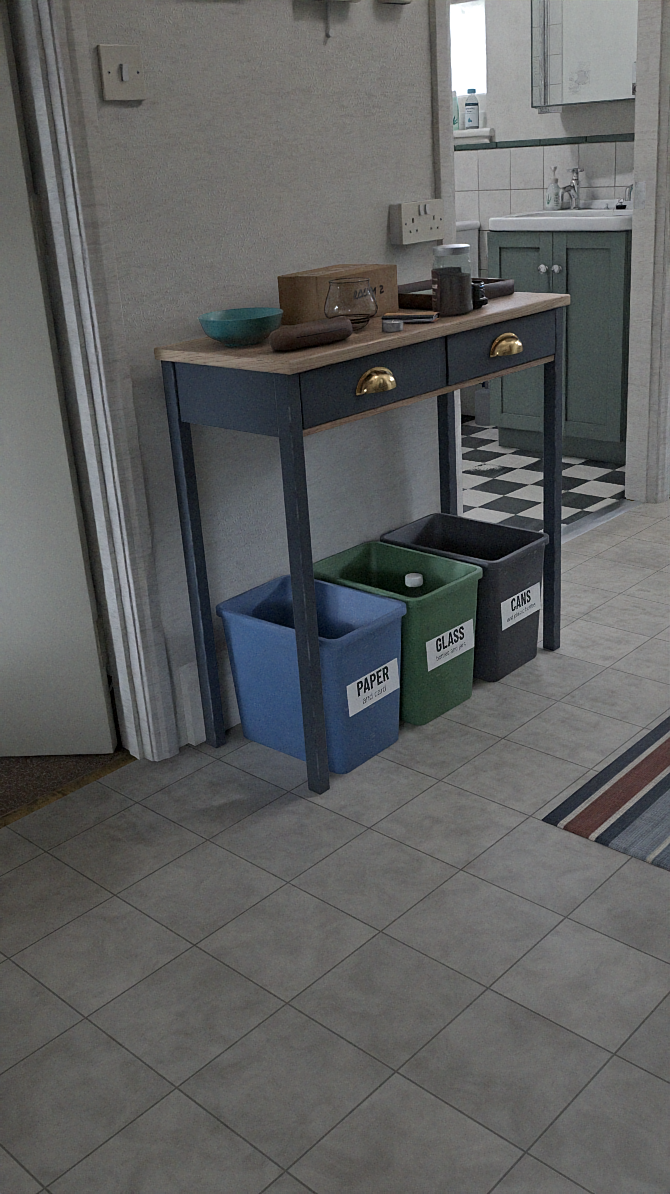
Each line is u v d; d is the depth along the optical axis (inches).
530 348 90.05
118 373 77.82
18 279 76.19
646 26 123.38
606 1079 55.77
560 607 101.92
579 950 64.80
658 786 80.16
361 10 88.14
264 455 90.49
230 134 81.37
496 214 176.23
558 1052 57.65
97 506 81.71
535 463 161.49
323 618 91.38
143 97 75.00
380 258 95.61
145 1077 57.84
